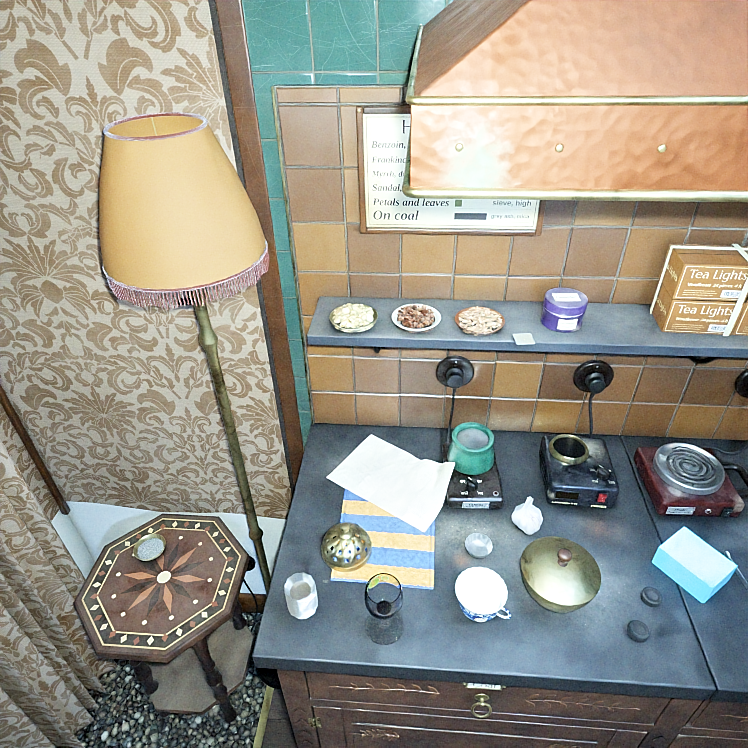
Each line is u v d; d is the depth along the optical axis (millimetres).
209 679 1463
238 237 853
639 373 1168
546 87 427
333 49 864
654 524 1086
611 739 1050
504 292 1082
